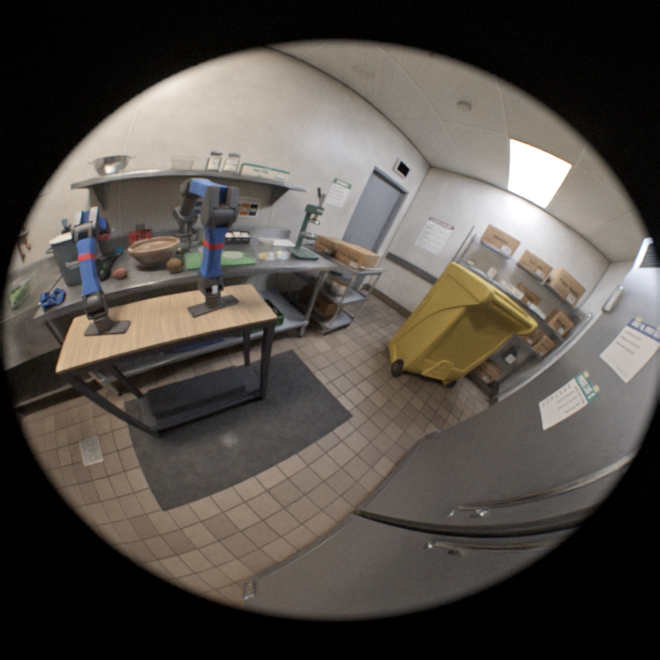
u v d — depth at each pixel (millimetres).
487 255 1814
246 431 970
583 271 868
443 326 1326
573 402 235
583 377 245
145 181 460
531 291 1412
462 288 1187
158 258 576
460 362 1570
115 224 506
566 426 206
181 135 353
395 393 1632
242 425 992
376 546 273
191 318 523
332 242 1580
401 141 1178
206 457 730
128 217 550
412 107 538
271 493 696
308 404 1290
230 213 374
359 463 1007
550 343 1267
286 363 1534
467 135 638
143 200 549
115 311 390
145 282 520
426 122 704
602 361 184
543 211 988
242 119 469
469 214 1744
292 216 1451
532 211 1103
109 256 385
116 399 669
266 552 349
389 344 2144
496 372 1831
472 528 174
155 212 676
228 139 567
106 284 412
